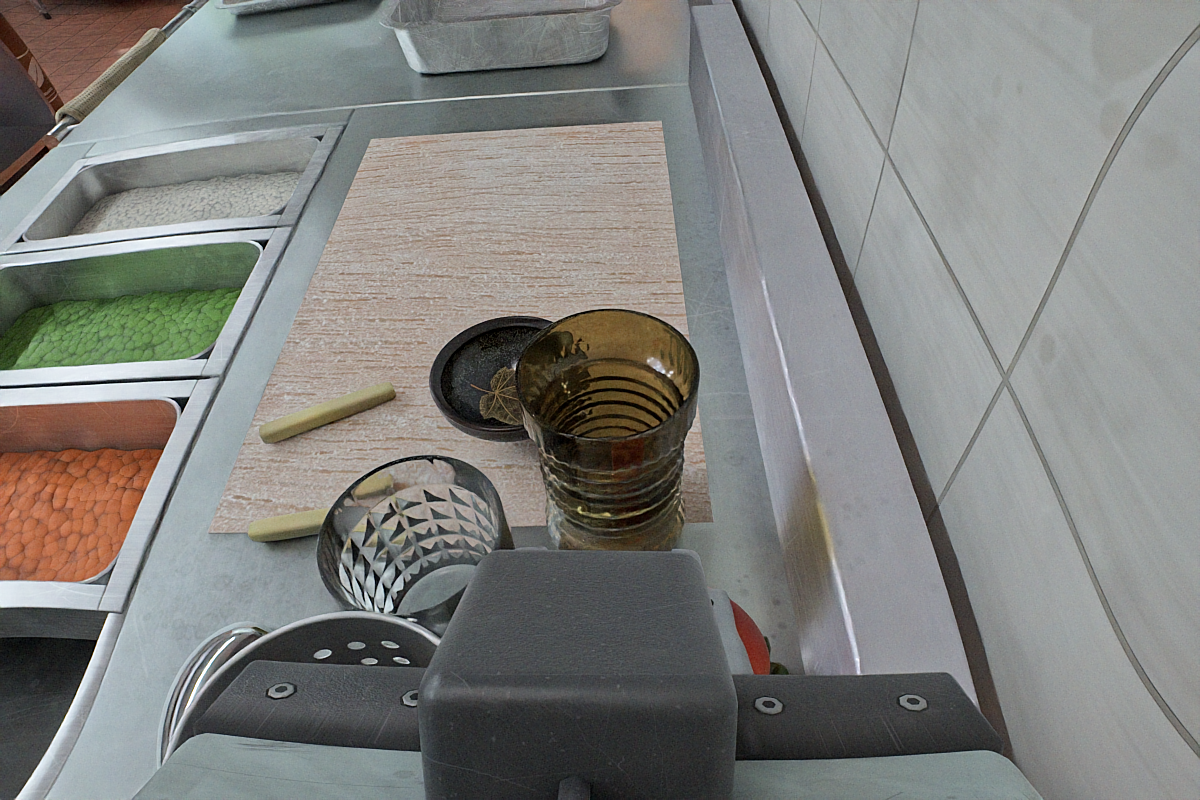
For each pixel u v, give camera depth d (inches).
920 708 3.75
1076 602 7.65
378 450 16.87
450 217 23.29
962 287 10.49
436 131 27.39
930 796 3.02
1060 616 7.97
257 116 29.86
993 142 9.20
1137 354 6.56
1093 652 7.30
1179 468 6.07
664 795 2.66
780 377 13.73
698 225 22.03
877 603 10.24
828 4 16.02
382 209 23.91
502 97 28.92
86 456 19.86
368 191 24.75
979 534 10.18
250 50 35.47
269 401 18.23
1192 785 6.36
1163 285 6.17
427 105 28.96
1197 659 6.05
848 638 10.02
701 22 24.94
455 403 16.51
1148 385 6.42
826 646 11.15
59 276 24.20
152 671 13.49
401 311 20.26
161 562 15.22
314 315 20.42
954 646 9.69
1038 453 8.54
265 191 27.62
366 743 3.60
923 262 11.87
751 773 3.28
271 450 17.12
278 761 3.37
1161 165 6.15
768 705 3.86
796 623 13.17
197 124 30.06
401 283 21.13
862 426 12.42
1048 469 8.31
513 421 16.53
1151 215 6.28
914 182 12.04
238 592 14.62
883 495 11.45
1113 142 6.72
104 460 19.76
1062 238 7.77
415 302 20.49
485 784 2.70
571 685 2.67
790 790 3.15
